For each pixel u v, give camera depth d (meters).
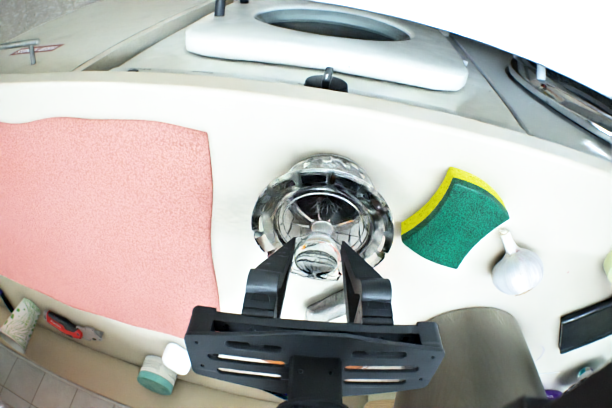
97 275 0.505
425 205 0.350
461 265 0.395
